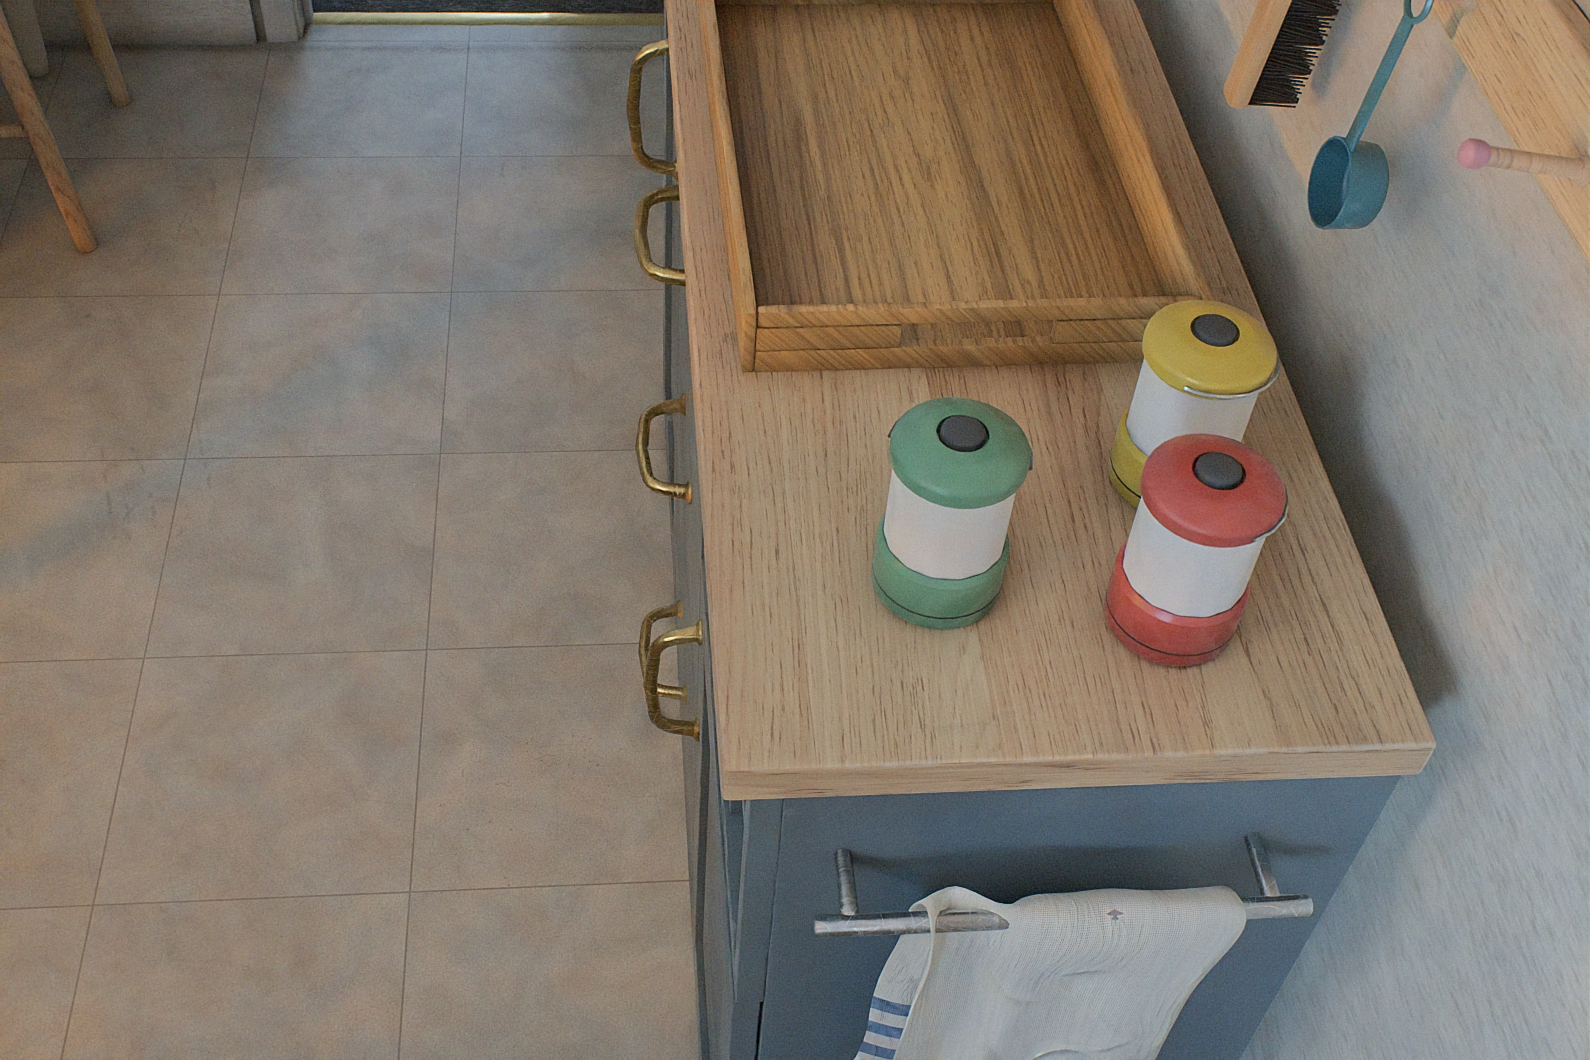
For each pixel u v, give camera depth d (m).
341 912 1.797
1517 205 0.876
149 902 1.794
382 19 2.921
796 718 0.875
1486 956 0.928
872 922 0.906
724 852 1.138
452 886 1.824
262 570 2.102
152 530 2.136
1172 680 0.903
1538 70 0.823
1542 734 0.865
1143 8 1.475
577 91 2.813
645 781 1.924
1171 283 1.092
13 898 1.790
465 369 2.358
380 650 2.029
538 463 2.246
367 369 2.349
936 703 0.886
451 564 2.123
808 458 0.999
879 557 0.910
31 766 1.898
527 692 1.999
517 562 2.130
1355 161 0.943
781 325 1.019
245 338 2.378
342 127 2.716
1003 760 0.865
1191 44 1.357
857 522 0.967
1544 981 0.869
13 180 2.586
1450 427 0.952
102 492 2.174
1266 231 1.212
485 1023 1.723
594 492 2.216
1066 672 0.903
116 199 2.568
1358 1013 1.093
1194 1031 1.145
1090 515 0.980
